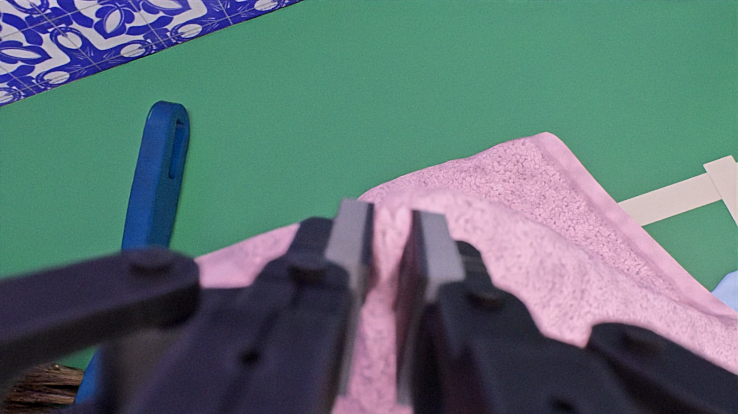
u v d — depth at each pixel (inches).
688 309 8.85
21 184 13.77
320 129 13.27
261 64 14.00
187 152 13.50
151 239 11.85
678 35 12.91
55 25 12.79
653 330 2.78
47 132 14.14
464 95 13.09
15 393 10.92
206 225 12.87
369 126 13.14
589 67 12.93
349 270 3.07
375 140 13.01
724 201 11.65
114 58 14.27
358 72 13.61
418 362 3.22
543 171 11.78
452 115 12.97
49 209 13.48
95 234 13.13
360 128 13.15
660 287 11.16
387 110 13.21
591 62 12.96
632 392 2.55
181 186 13.25
